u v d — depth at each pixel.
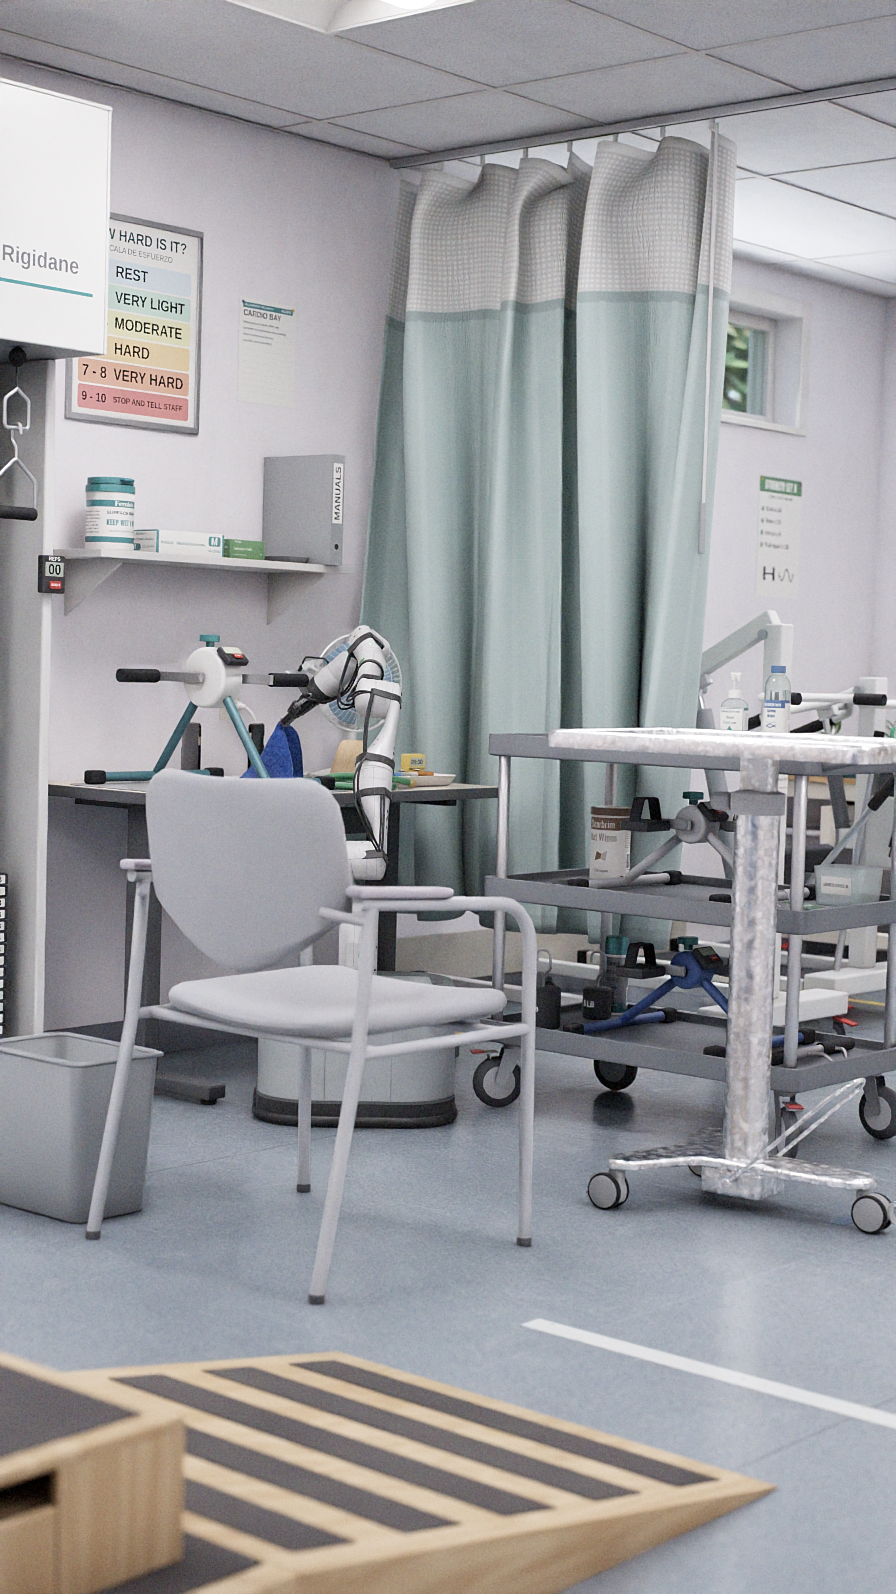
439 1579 2.469
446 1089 5.262
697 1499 2.850
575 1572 2.658
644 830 5.257
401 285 6.566
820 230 7.389
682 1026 5.582
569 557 6.247
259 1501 2.554
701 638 5.929
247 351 6.177
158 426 5.939
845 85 5.556
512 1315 3.744
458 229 6.343
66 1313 3.680
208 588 6.125
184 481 6.036
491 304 6.302
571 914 6.243
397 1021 3.946
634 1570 2.705
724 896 5.061
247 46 5.356
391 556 6.607
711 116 5.794
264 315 6.217
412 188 6.537
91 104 5.214
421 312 6.273
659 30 5.118
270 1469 2.699
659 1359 3.528
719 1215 4.469
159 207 5.911
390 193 6.569
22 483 5.462
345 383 6.477
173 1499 2.301
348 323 6.471
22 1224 4.238
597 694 5.962
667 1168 4.873
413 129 6.152
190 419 6.030
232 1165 4.778
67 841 5.809
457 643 6.395
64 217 5.175
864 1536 2.833
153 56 5.472
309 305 6.348
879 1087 5.235
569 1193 4.617
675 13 4.980
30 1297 3.765
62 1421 2.270
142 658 5.962
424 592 6.340
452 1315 3.734
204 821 3.957
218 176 6.060
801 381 8.259
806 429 8.304
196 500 6.072
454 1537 2.514
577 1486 2.823
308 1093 4.546
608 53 5.325
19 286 5.091
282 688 6.361
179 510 6.029
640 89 5.650
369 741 6.578
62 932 5.815
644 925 5.856
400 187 6.512
